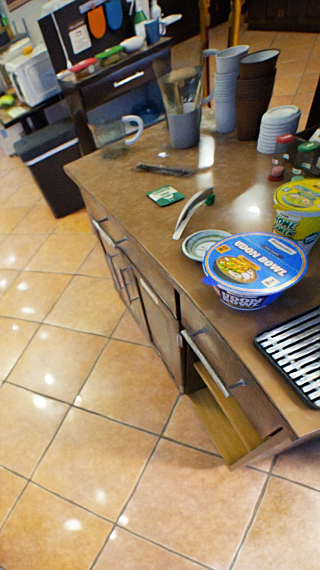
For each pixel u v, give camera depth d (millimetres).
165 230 574
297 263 359
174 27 3286
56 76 1532
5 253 2248
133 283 959
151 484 1153
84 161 841
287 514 933
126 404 1345
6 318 1882
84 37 1391
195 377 1014
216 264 405
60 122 1723
